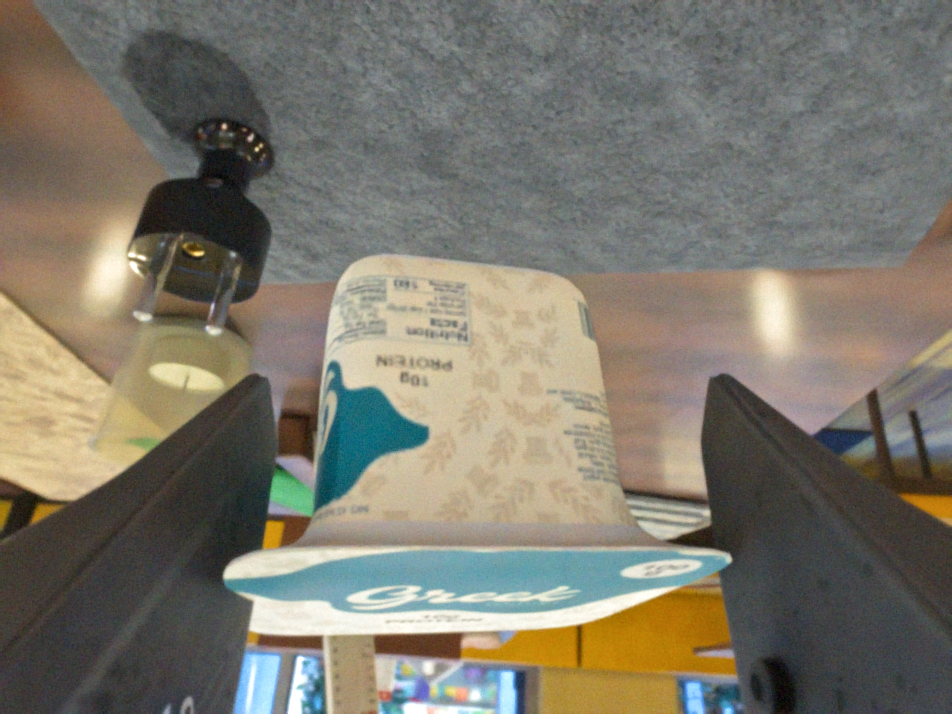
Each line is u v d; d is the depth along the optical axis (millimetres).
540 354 96
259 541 88
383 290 95
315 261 269
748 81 178
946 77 173
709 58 173
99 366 388
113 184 239
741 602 80
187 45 179
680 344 322
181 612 68
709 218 230
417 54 178
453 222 241
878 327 296
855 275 262
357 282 96
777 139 196
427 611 102
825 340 310
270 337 341
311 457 440
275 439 95
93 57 184
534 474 86
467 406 88
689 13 162
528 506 83
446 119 198
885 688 53
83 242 274
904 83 175
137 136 217
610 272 264
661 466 491
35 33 183
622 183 217
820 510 63
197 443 73
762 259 249
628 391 375
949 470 2654
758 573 76
